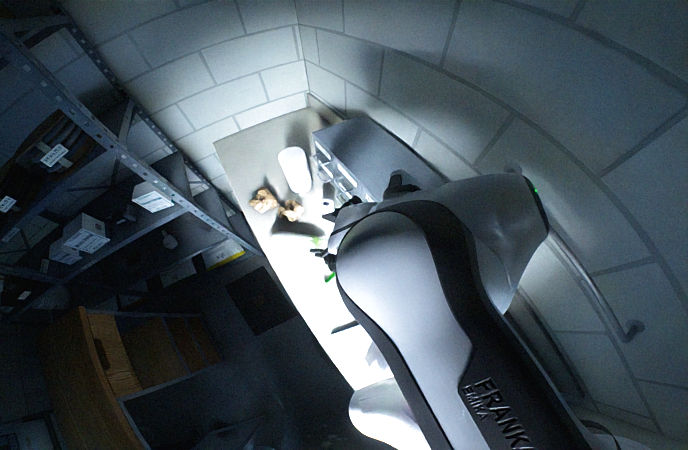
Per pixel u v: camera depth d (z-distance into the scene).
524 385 0.050
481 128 0.407
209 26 0.537
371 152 0.643
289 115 1.114
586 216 0.281
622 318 0.237
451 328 0.080
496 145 0.399
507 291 0.145
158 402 1.096
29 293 0.606
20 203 0.354
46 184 0.409
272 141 1.016
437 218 0.113
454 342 0.076
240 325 1.429
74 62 0.362
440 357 0.076
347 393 1.178
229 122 1.007
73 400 0.378
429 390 0.073
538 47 0.192
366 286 0.115
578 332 0.361
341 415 1.098
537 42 0.187
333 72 0.755
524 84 0.260
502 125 0.357
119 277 1.062
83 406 0.375
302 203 0.838
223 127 1.015
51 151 0.338
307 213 0.817
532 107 0.276
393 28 0.391
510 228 0.153
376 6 0.366
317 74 0.868
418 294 0.095
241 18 0.562
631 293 0.216
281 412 1.116
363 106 0.750
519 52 0.224
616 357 0.246
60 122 0.330
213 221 0.969
